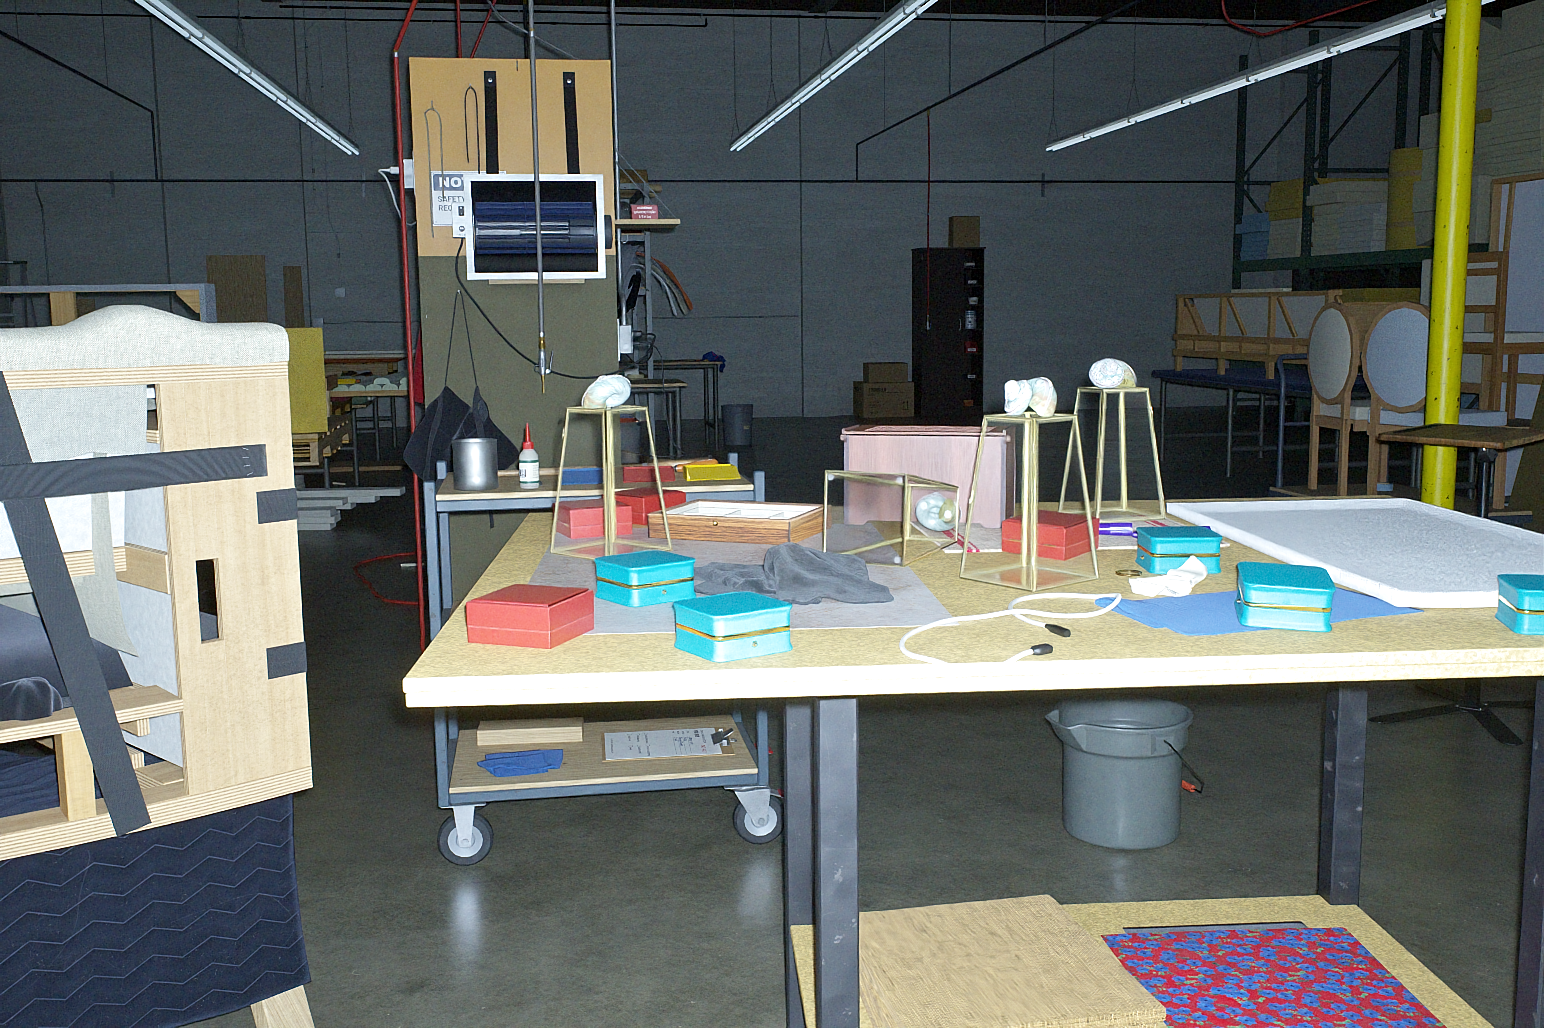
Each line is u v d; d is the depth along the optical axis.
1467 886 3.106
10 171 15.057
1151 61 16.886
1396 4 17.228
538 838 3.460
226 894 2.426
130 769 2.131
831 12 16.208
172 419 2.124
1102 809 3.332
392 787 3.846
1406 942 2.839
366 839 3.469
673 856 3.335
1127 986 2.012
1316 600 1.547
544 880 3.205
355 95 15.508
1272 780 3.809
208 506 2.174
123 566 2.256
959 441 2.275
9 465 1.986
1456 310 5.150
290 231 15.475
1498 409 7.565
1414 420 7.154
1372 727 4.270
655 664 1.451
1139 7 16.724
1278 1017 2.031
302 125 15.462
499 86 4.749
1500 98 11.441
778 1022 2.554
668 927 2.952
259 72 9.439
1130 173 17.029
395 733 4.340
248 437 2.209
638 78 15.964
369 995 2.675
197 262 15.478
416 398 6.526
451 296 4.815
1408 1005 2.062
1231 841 3.382
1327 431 13.950
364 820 3.599
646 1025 2.549
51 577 2.038
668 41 15.962
